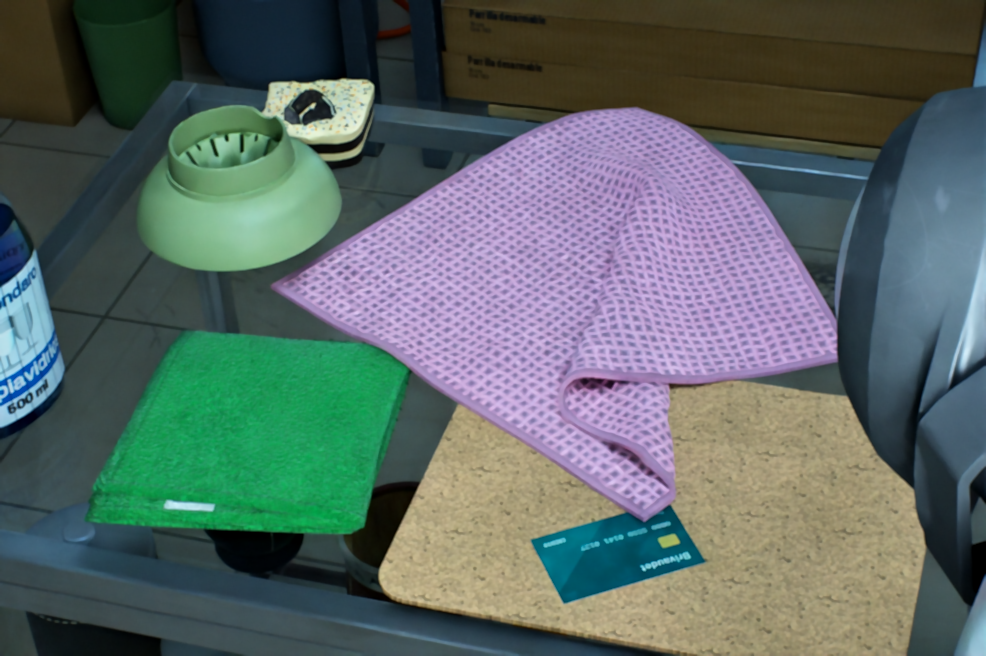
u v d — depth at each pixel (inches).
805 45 111.14
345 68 126.66
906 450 18.75
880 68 110.71
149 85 126.69
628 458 45.40
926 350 18.15
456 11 116.27
